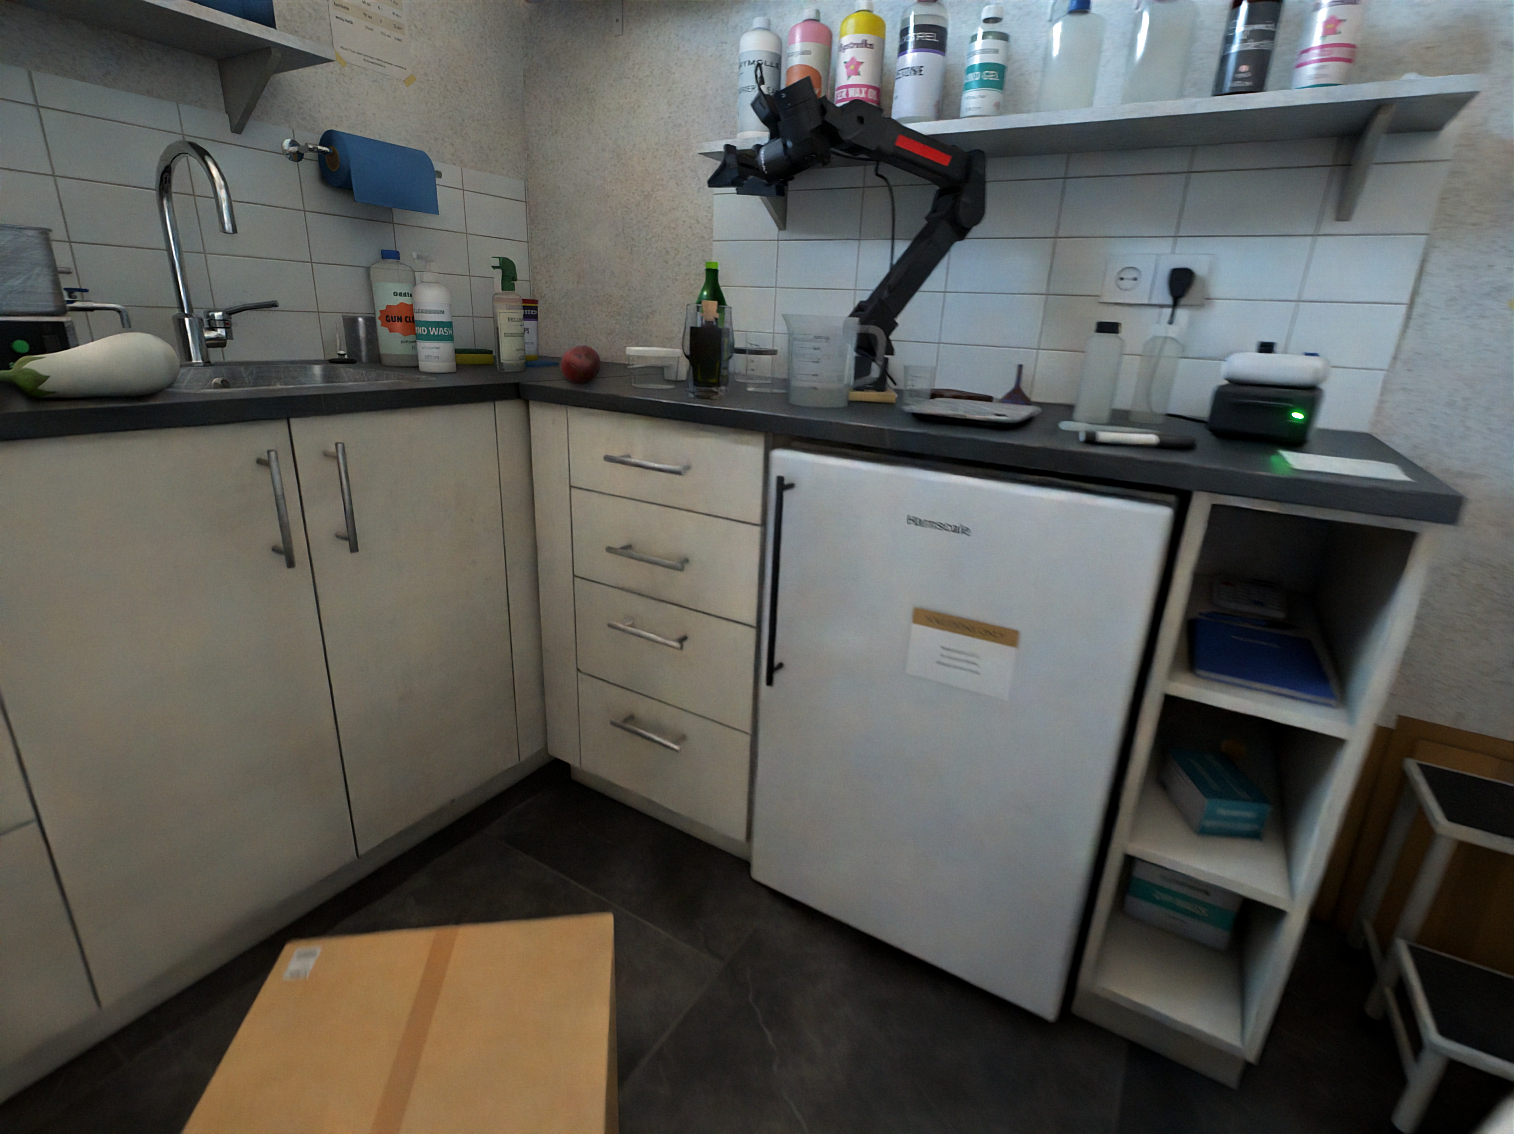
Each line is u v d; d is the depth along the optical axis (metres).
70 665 0.894
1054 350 1.423
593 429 1.310
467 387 1.265
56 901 0.930
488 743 1.499
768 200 1.563
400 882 1.379
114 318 1.311
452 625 1.364
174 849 1.035
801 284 1.658
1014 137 1.239
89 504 0.878
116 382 0.904
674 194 1.777
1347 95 0.972
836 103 1.384
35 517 0.839
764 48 1.429
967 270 1.468
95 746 0.932
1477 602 1.201
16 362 0.865
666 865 1.454
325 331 1.622
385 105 1.642
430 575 1.302
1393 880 1.313
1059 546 0.932
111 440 0.883
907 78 1.301
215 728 1.049
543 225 2.011
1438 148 1.088
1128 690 0.935
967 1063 1.092
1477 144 1.072
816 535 1.111
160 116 1.309
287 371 1.434
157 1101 0.988
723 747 1.341
